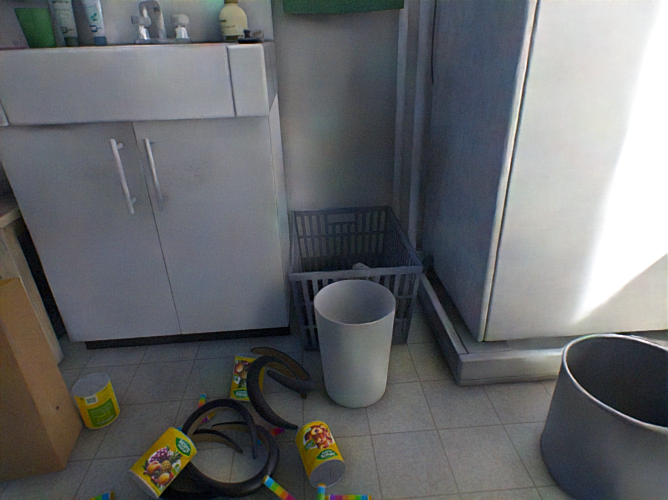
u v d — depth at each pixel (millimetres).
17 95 876
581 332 1105
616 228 977
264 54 894
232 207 1056
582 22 783
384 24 1306
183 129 967
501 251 982
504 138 874
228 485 828
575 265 1013
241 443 967
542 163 895
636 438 711
